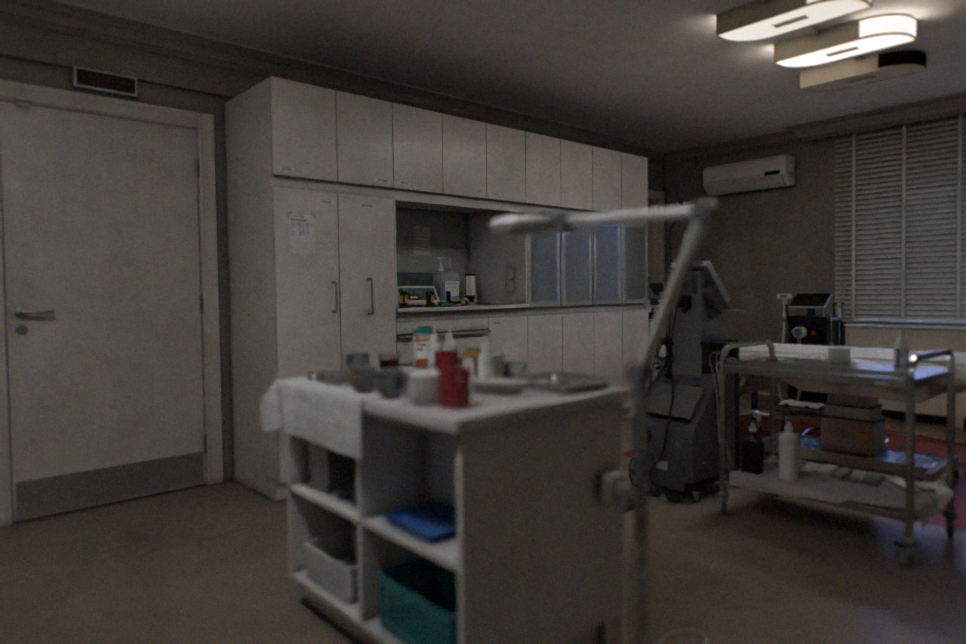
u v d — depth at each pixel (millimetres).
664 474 3490
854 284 5620
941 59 4186
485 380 1977
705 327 3558
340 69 4201
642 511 1539
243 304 3721
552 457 1806
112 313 3463
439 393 1754
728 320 6573
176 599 2376
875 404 3917
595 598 1942
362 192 3773
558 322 4870
